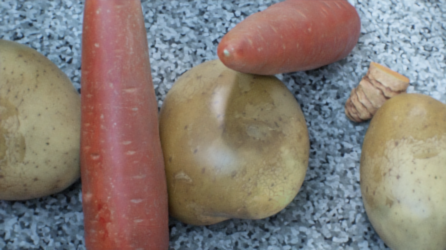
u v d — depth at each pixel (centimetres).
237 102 50.5
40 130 48.5
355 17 58.0
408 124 52.1
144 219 48.2
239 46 46.8
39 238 51.3
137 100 48.3
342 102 59.4
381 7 63.8
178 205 50.3
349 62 61.0
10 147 47.9
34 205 52.2
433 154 51.4
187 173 49.5
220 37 60.1
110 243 48.1
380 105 56.5
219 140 49.3
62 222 52.0
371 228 55.4
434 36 63.4
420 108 52.5
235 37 47.0
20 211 51.9
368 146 53.2
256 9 61.7
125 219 47.9
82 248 51.5
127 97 48.0
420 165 51.2
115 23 48.0
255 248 53.4
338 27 55.4
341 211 55.6
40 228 51.6
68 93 50.2
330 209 55.5
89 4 48.4
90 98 48.3
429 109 52.4
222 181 49.0
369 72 56.9
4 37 57.1
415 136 51.7
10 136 47.7
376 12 63.5
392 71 58.2
